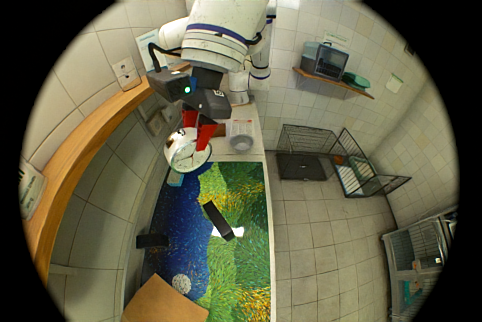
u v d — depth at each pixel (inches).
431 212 23.23
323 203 57.95
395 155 48.71
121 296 10.29
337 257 43.48
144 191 19.78
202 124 7.29
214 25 3.18
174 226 19.36
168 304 9.23
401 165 44.68
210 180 24.06
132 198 17.02
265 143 73.20
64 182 2.84
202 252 17.32
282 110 53.79
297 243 48.74
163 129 25.07
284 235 50.93
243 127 32.99
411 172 37.55
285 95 47.00
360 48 21.03
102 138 4.97
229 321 11.90
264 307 12.95
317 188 62.66
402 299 18.69
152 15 9.34
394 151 49.14
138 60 12.40
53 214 2.16
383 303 25.39
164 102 23.53
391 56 16.64
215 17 2.88
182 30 5.52
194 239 18.34
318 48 21.25
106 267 9.87
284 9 17.51
